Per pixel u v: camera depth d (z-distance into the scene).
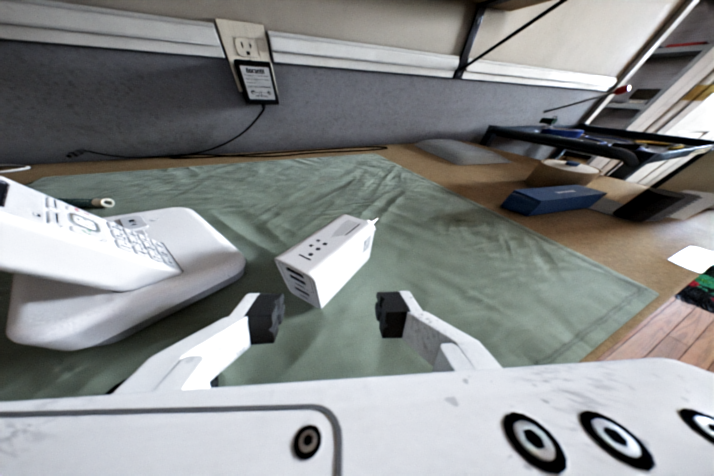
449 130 0.652
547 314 0.148
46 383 0.103
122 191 0.280
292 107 0.439
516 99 0.662
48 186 0.283
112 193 0.274
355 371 0.113
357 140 0.555
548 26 0.521
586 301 0.159
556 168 0.318
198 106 0.380
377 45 0.410
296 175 0.357
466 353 0.058
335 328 0.133
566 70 0.651
